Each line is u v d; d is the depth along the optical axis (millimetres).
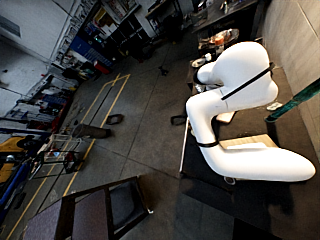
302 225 278
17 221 3269
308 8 506
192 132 558
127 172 1845
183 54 2730
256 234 582
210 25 1223
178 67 2565
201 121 218
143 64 3912
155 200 1368
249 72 161
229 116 483
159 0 3504
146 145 1909
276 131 394
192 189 449
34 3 4362
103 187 1111
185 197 1207
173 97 2139
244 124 461
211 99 203
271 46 930
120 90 3899
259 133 418
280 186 328
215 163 213
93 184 2178
